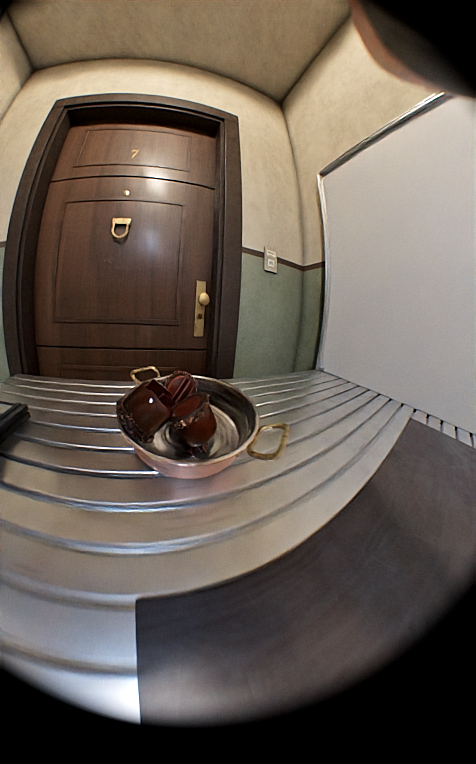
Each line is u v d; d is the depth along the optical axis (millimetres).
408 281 242
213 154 612
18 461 124
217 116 477
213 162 622
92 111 354
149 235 628
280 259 702
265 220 652
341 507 96
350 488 113
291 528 93
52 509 87
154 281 667
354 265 433
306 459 183
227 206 585
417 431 140
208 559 76
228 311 659
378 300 354
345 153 307
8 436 141
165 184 597
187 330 737
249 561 71
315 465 167
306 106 376
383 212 269
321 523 88
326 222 511
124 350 681
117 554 70
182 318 723
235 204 591
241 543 89
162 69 328
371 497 87
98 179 514
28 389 287
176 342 733
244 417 254
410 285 237
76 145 430
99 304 624
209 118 485
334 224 486
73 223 529
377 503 76
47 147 333
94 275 598
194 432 202
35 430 181
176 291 697
